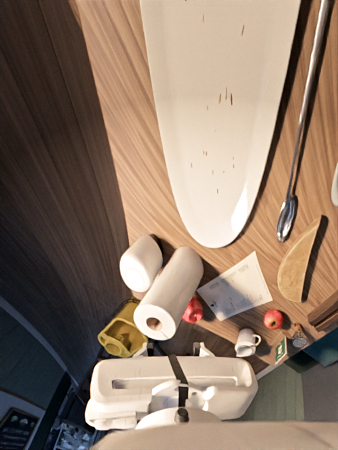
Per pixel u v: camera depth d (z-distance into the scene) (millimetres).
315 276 353
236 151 260
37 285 1250
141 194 310
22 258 1115
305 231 292
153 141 276
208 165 270
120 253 909
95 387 158
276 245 321
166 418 126
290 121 249
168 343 1742
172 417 126
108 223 819
